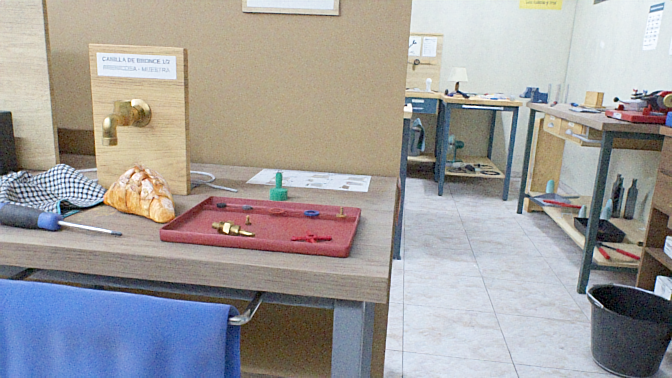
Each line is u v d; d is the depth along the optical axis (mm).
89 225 774
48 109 1083
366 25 1156
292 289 654
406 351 2058
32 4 1035
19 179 908
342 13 1157
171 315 620
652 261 2500
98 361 634
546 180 4136
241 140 1256
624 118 2519
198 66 1228
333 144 1228
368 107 1197
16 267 757
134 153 962
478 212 4159
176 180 963
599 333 1975
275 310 1350
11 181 889
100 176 982
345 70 1185
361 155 1225
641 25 3681
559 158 4083
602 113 3059
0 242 695
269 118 1234
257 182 1100
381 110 1195
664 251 2429
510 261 3103
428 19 5371
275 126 1237
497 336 2210
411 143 3033
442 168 4581
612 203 3423
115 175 977
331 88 1198
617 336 1906
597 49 4500
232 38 1202
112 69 930
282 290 656
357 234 791
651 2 3555
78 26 1244
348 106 1203
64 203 825
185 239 712
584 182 4568
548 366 2000
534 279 2847
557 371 1969
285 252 700
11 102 1091
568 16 5190
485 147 5595
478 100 4387
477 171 4710
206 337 617
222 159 1274
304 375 1384
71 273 747
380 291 638
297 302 710
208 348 622
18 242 692
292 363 1380
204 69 1228
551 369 1980
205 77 1232
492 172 4696
